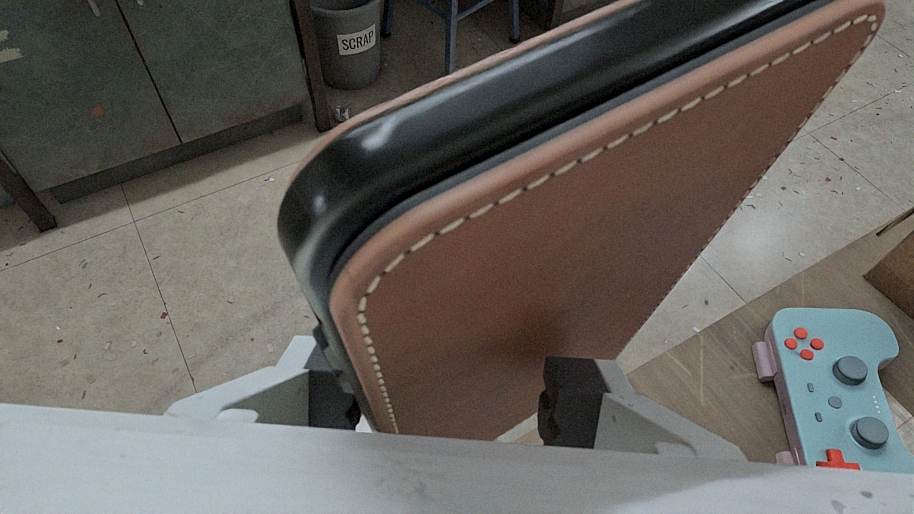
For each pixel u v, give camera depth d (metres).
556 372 0.118
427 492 0.067
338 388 0.112
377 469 0.070
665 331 1.400
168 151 1.591
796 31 0.064
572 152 0.057
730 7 0.065
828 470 0.079
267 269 1.456
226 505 0.063
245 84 1.502
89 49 1.251
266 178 1.619
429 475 0.070
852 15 0.067
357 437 0.077
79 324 1.356
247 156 1.661
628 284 0.114
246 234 1.513
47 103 1.289
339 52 1.699
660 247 0.105
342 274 0.055
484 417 0.147
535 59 0.061
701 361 0.476
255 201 1.573
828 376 0.432
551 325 0.107
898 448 0.400
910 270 0.473
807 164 1.722
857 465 0.393
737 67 0.062
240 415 0.092
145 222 1.522
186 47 1.355
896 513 0.070
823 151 1.754
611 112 0.059
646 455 0.079
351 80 1.789
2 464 0.066
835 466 0.395
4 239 1.478
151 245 1.483
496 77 0.060
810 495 0.072
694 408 0.454
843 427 0.410
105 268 1.441
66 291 1.402
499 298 0.079
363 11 1.602
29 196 1.407
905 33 2.097
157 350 1.328
